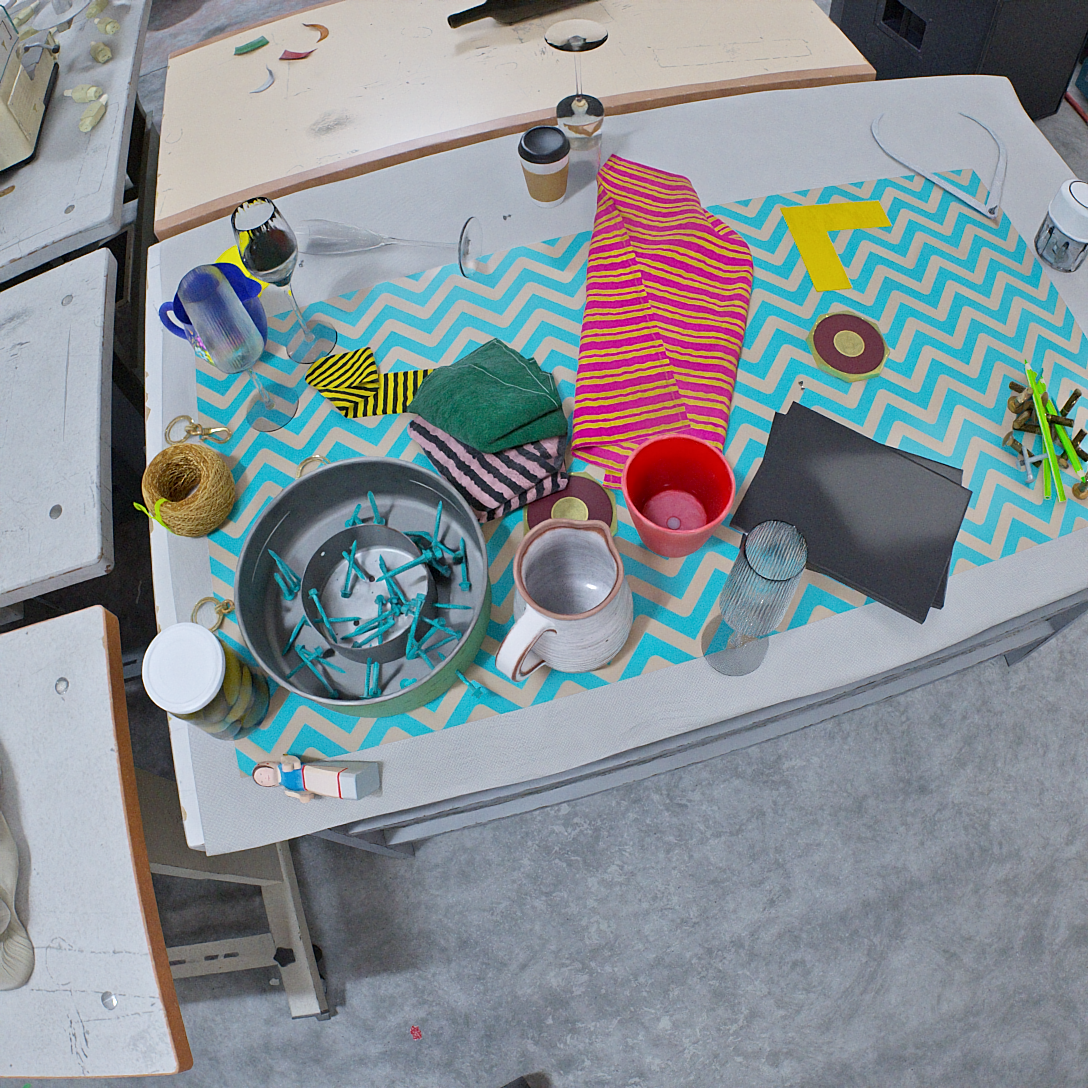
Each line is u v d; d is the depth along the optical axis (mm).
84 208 1236
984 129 1168
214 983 1448
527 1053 1383
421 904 1505
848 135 1160
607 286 1044
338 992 1440
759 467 924
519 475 908
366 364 1012
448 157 1163
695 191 1102
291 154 1233
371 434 989
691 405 975
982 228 1078
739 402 979
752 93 1203
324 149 1231
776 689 848
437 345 1033
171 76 1372
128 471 1257
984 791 1515
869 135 1160
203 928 1493
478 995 1432
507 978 1443
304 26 1394
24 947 777
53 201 1256
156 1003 762
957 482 914
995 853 1464
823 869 1486
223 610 902
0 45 1167
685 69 1264
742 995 1403
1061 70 2074
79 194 1254
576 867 1520
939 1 1865
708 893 1486
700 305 1030
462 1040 1398
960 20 1843
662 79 1254
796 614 877
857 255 1061
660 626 881
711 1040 1373
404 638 844
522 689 863
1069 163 2186
